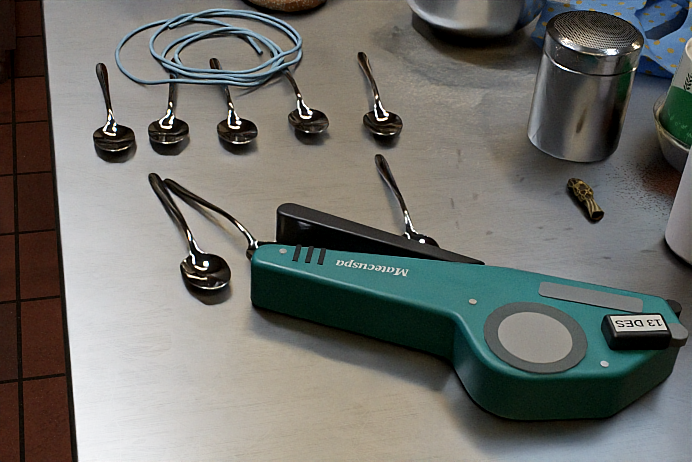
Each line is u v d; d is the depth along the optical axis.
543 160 0.802
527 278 0.638
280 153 0.787
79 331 0.629
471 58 0.918
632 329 0.593
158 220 0.716
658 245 0.730
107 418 0.579
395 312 0.621
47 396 1.805
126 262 0.680
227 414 0.587
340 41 0.926
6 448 1.713
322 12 0.966
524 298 0.624
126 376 0.604
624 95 0.779
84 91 0.836
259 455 0.566
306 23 0.948
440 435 0.585
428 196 0.757
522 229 0.734
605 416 0.599
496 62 0.915
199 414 0.585
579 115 0.779
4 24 2.384
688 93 0.768
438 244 0.715
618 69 0.759
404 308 0.617
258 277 0.639
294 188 0.754
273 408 0.592
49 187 2.259
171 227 0.711
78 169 0.755
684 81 0.771
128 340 0.626
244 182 0.756
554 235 0.731
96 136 0.778
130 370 0.607
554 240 0.727
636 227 0.745
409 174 0.777
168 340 0.628
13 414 1.769
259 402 0.595
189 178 0.755
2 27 2.386
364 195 0.753
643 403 0.614
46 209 2.200
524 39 0.950
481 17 0.887
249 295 0.663
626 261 0.714
